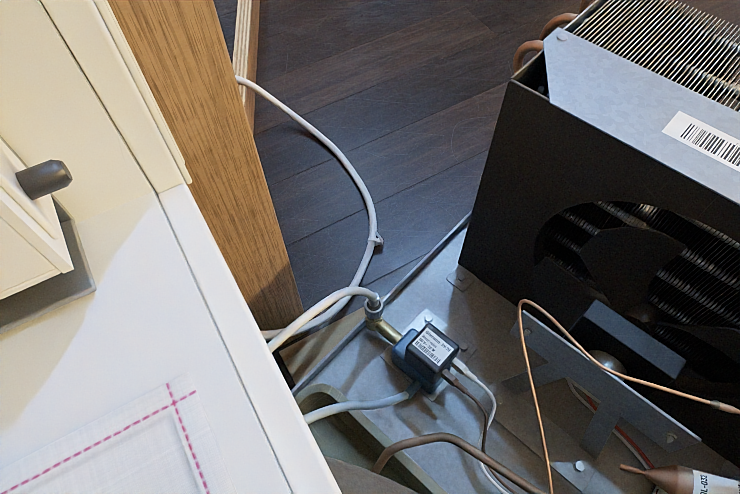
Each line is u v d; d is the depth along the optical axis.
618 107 0.286
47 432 0.143
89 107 0.151
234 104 0.234
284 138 0.607
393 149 0.596
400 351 0.410
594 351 0.320
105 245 0.176
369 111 0.630
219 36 0.205
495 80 0.657
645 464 0.389
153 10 0.184
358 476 0.273
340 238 0.530
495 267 0.448
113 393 0.149
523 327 0.339
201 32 0.199
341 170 0.580
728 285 0.356
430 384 0.399
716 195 0.257
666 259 0.296
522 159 0.337
